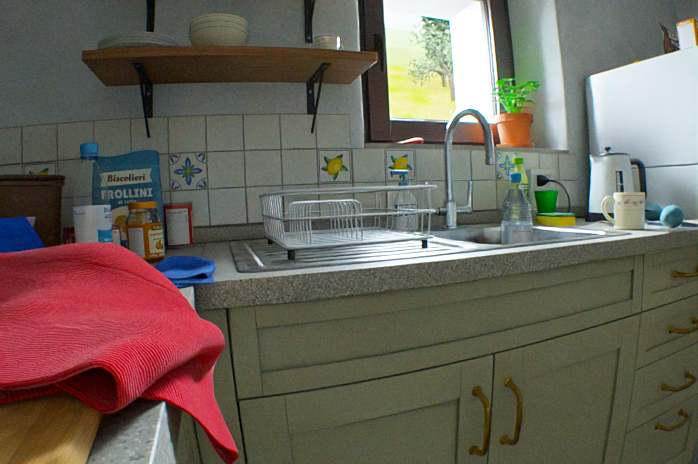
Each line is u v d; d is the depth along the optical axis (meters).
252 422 0.592
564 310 0.783
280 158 1.146
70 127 0.959
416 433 0.693
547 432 0.800
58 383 0.157
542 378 0.779
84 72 0.965
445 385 0.694
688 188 1.100
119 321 0.215
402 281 0.620
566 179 1.481
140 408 0.189
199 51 0.856
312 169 1.176
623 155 1.150
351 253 0.772
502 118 1.474
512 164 1.392
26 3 0.890
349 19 1.187
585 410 0.835
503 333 0.726
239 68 0.978
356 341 0.645
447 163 1.179
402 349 0.671
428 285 0.635
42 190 0.789
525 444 0.782
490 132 0.988
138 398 0.200
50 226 0.814
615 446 0.880
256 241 1.046
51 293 0.260
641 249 0.802
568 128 1.487
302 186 1.169
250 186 1.128
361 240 0.802
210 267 0.577
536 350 0.757
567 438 0.824
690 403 0.995
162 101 1.041
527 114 1.444
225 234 1.104
